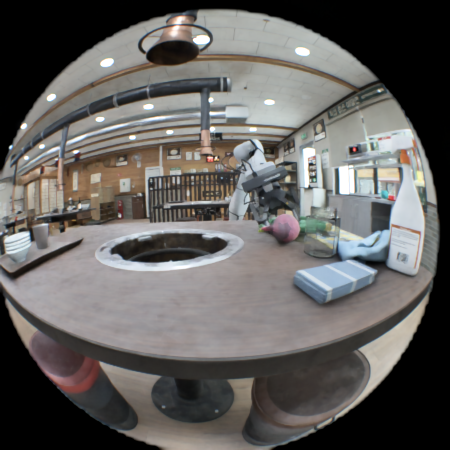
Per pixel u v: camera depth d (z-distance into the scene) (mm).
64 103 1902
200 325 191
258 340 164
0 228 3156
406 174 208
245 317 203
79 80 1448
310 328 169
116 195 7286
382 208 1750
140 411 502
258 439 281
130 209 7402
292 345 150
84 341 141
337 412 161
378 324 139
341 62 1169
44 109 1577
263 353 145
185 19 319
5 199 3674
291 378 339
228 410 569
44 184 5647
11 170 3230
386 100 1102
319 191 3746
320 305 208
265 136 5757
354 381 245
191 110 3809
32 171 5203
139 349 147
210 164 7070
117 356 142
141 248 641
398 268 240
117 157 6985
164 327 185
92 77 1567
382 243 284
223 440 362
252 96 3090
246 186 514
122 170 7104
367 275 223
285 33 981
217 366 141
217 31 1148
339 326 160
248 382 746
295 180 5612
